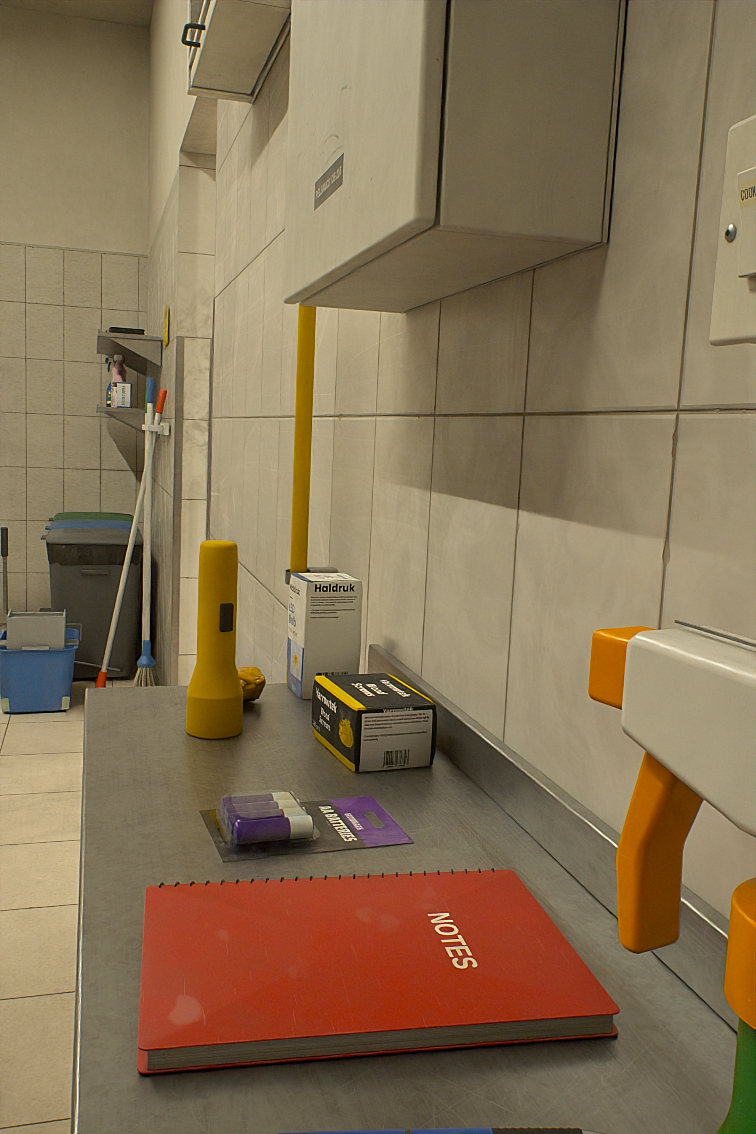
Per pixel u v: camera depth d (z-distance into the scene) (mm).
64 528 4773
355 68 708
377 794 746
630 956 529
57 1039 1972
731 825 491
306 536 1254
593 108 596
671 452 544
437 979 475
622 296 595
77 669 4619
